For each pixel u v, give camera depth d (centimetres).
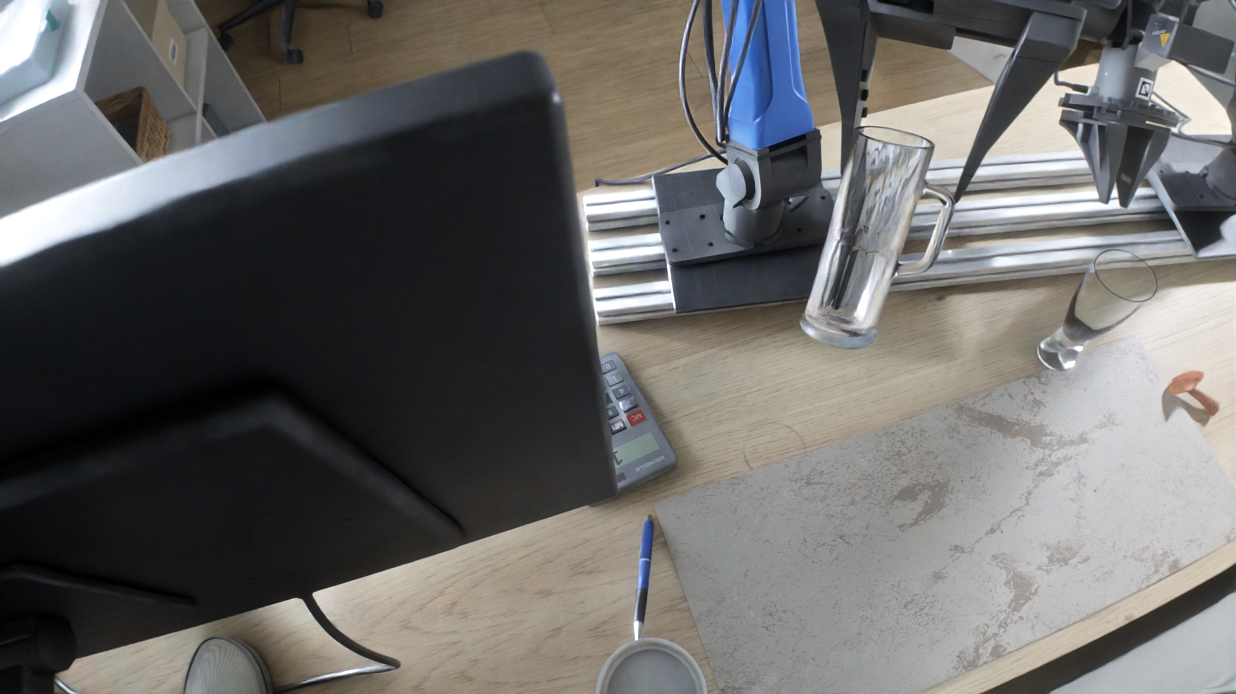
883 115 85.8
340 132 12.4
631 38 207.4
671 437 66.7
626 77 198.8
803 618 58.0
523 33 212.1
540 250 16.6
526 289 17.9
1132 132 60.4
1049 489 61.6
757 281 70.4
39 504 17.3
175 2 155.8
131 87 136.0
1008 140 82.8
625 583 60.5
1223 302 70.0
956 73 193.0
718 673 56.3
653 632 58.4
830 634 57.2
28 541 19.1
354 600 61.1
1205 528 58.5
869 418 66.4
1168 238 71.0
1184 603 68.0
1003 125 29.9
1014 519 60.6
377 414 21.7
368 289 15.8
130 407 16.8
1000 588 57.8
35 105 96.7
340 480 22.6
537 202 14.9
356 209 13.4
